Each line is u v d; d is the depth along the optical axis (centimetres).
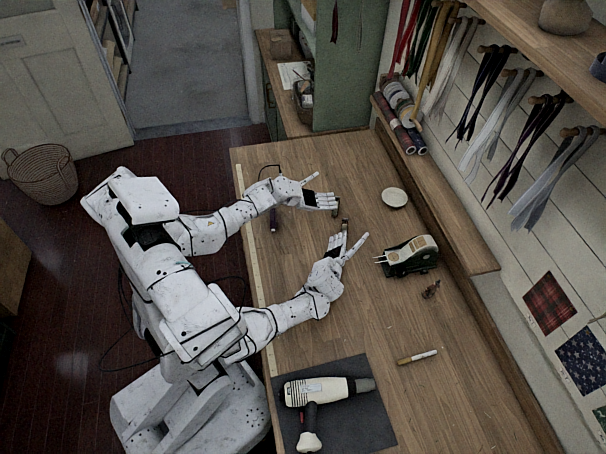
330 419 112.9
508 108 93.9
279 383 119.1
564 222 88.9
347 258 132.0
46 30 239.1
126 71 377.1
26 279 242.4
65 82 266.6
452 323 132.6
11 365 208.7
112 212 88.0
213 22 466.3
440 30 113.8
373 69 184.3
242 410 162.3
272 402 116.0
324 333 129.8
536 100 78.5
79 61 260.7
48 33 240.7
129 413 158.7
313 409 109.7
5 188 291.2
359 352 125.9
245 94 371.8
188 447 153.3
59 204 281.9
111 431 189.7
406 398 117.2
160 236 84.2
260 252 149.9
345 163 181.9
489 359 124.9
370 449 108.1
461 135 111.5
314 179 175.0
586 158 80.4
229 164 310.6
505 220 109.5
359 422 112.5
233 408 162.7
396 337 129.2
